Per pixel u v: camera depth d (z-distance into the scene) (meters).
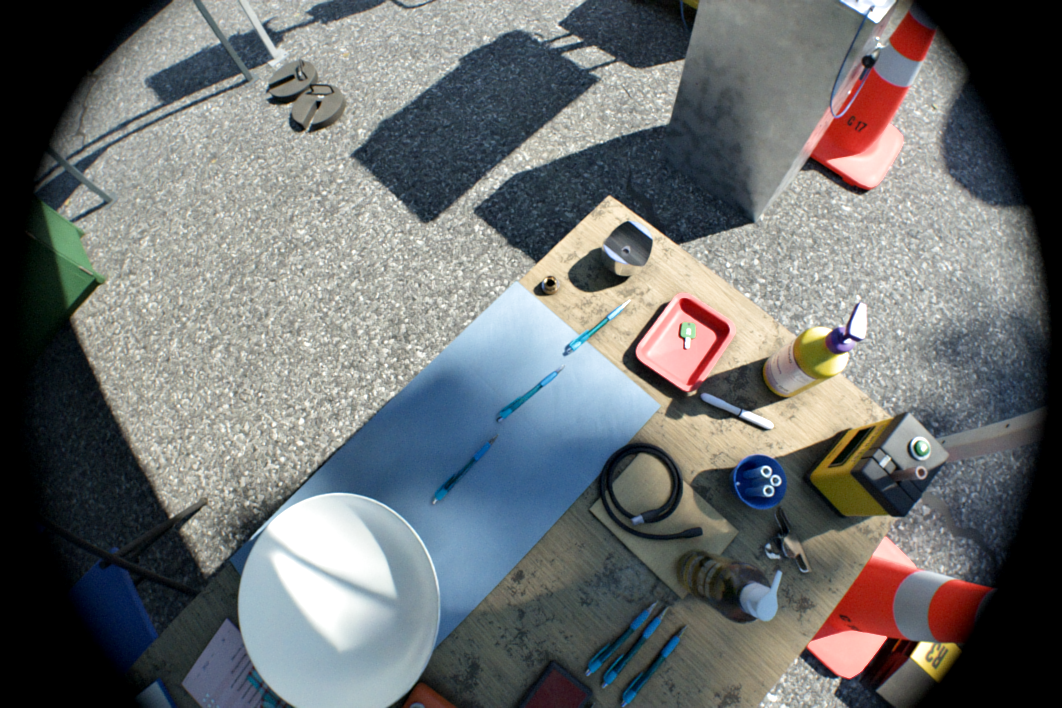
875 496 0.516
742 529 0.639
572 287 0.777
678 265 0.776
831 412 0.680
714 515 0.644
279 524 0.594
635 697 0.581
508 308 0.772
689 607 0.612
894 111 1.459
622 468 0.679
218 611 0.651
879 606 0.943
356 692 0.551
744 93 1.273
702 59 1.288
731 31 1.151
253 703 0.602
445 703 0.579
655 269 0.777
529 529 0.660
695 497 0.654
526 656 0.608
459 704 0.593
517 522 0.664
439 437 0.712
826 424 0.675
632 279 0.774
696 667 0.587
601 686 0.583
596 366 0.729
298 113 1.937
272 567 0.605
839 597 0.597
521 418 0.712
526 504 0.671
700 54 1.279
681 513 0.648
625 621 0.614
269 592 0.597
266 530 0.581
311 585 0.636
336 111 1.922
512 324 0.762
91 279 1.720
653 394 0.710
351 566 0.650
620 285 0.772
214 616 0.648
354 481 0.700
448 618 0.629
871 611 0.967
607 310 0.760
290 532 0.616
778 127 1.275
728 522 0.639
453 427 0.715
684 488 0.659
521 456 0.694
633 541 0.642
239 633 0.636
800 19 0.989
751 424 0.684
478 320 0.769
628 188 1.723
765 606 0.393
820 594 0.601
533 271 0.792
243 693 0.607
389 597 0.633
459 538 0.663
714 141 1.498
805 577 0.610
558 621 0.620
